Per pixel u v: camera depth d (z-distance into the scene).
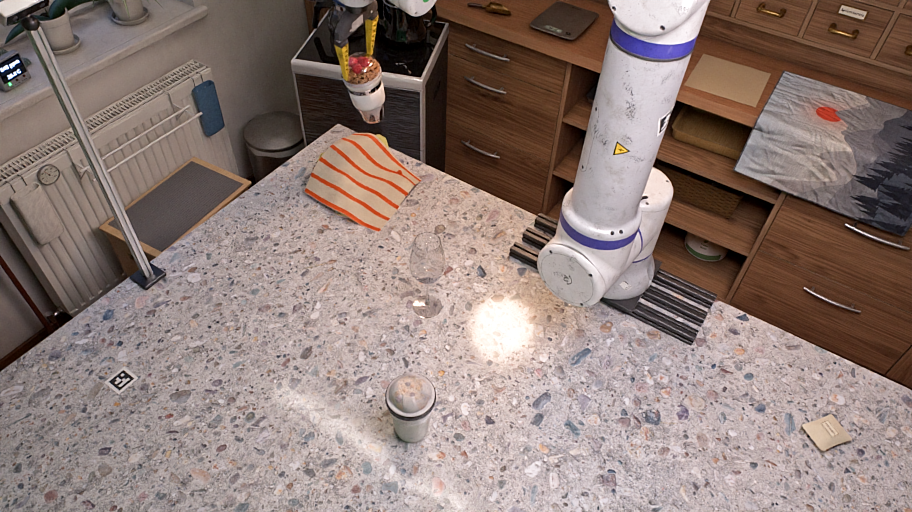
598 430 1.388
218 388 1.426
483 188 2.857
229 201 2.224
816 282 2.224
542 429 1.385
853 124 1.943
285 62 2.857
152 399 1.403
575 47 2.193
